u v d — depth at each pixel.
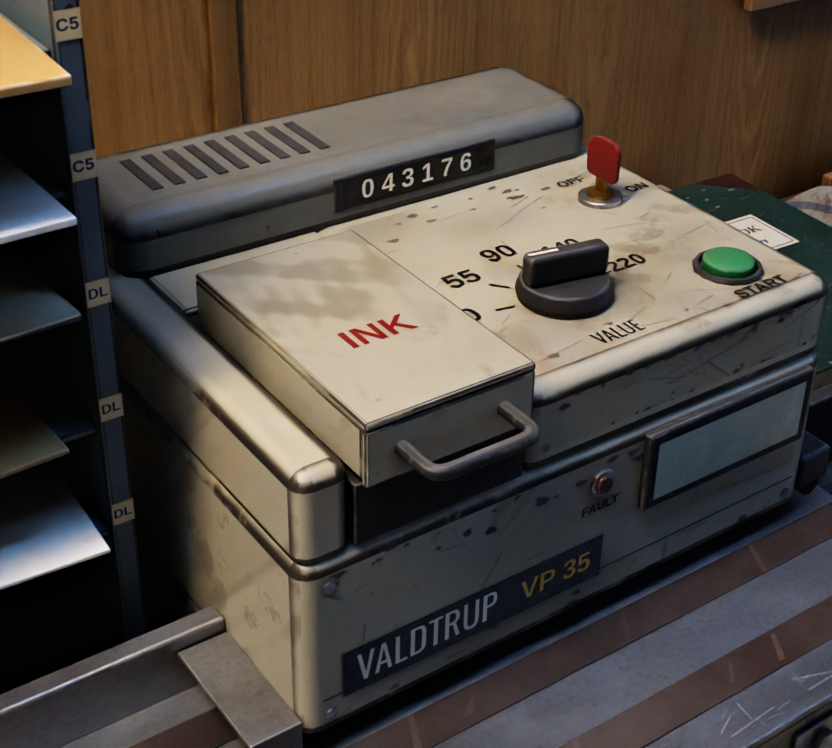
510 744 0.657
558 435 0.649
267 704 0.638
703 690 0.690
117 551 0.663
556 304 0.675
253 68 1.050
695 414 0.703
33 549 0.626
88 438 0.645
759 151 1.451
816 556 0.781
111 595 0.688
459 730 0.662
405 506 0.606
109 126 1.001
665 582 0.758
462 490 0.624
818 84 1.460
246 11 1.026
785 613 0.741
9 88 0.495
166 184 0.712
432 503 0.615
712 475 0.731
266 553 0.608
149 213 0.690
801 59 1.426
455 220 0.766
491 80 0.852
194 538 0.679
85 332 0.604
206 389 0.621
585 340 0.664
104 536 0.669
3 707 0.620
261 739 0.620
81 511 0.650
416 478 0.602
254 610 0.639
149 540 0.738
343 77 1.102
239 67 1.038
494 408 0.603
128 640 0.691
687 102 1.352
